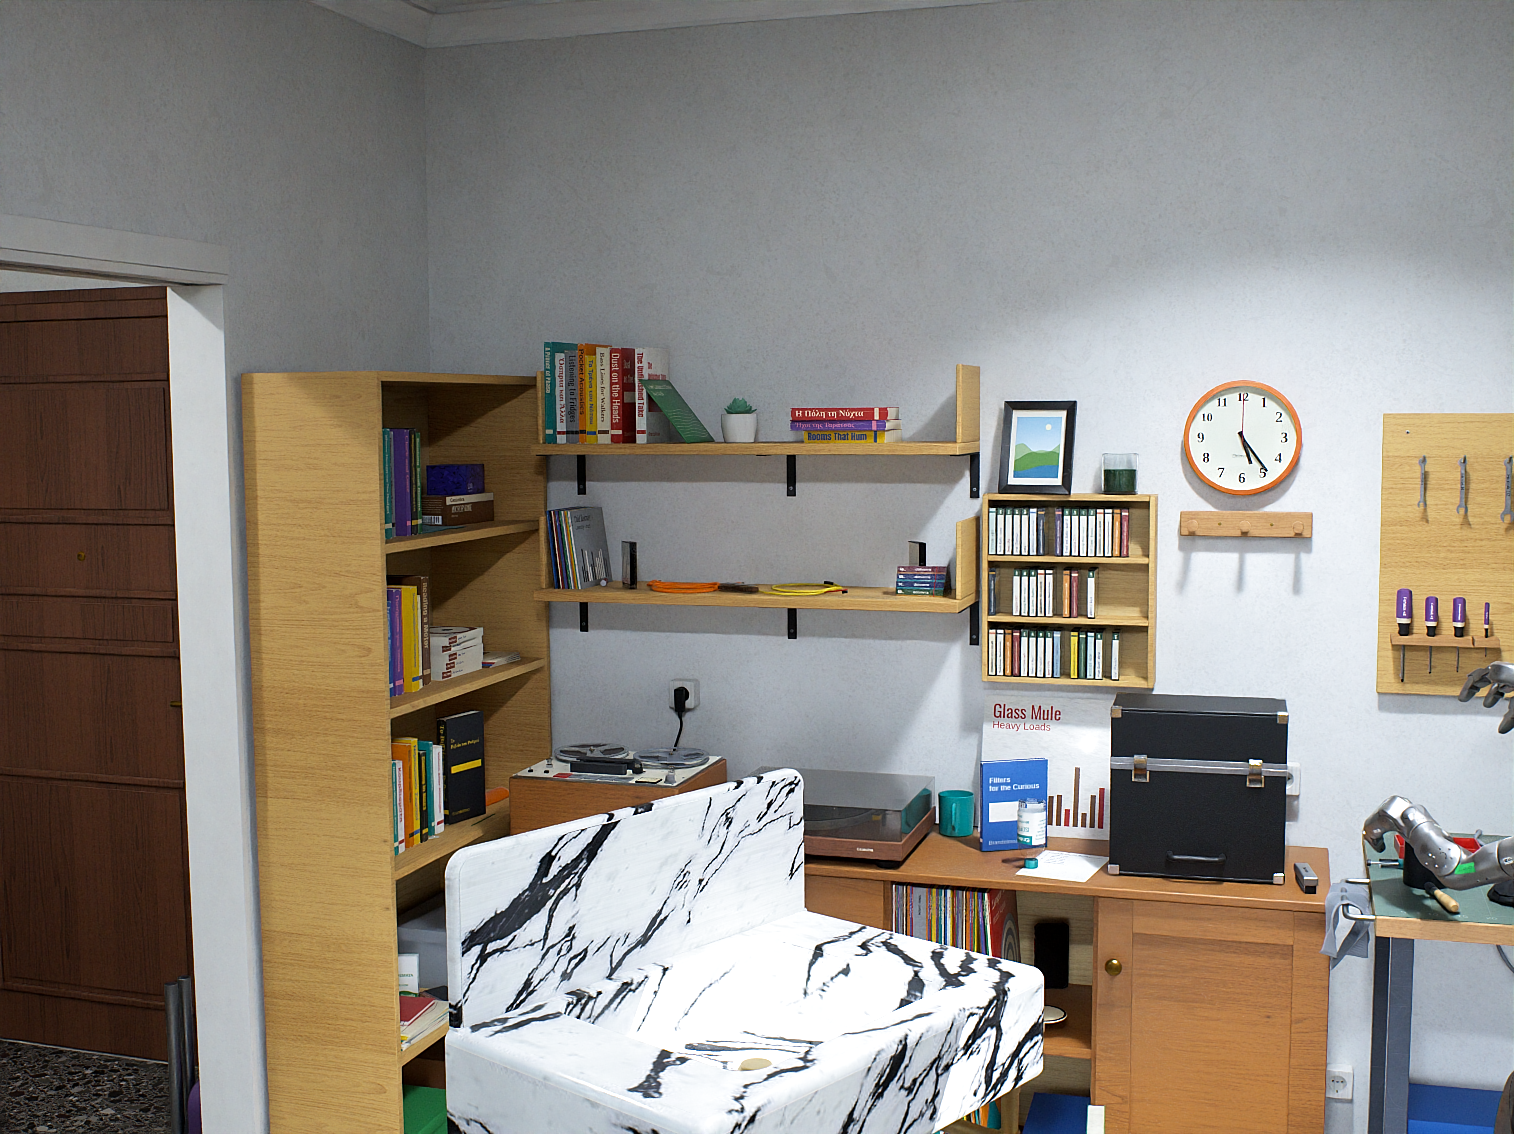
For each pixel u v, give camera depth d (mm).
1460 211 3519
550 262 4150
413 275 4181
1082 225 3757
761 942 3093
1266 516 3662
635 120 4051
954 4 3787
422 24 4122
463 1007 2630
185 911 4648
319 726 3490
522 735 4219
